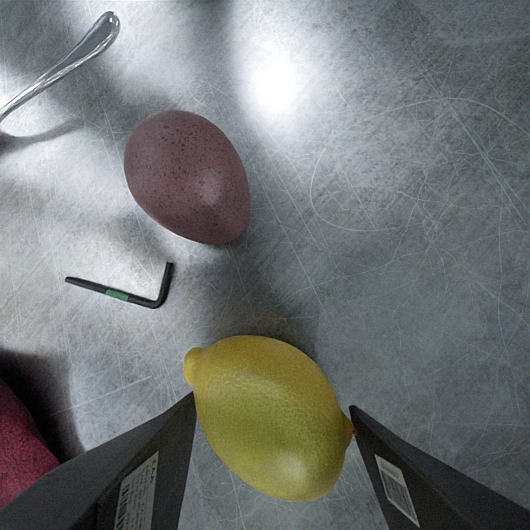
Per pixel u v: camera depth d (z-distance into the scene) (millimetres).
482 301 107
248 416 77
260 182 140
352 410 90
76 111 182
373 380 110
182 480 83
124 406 134
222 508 115
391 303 114
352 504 104
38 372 150
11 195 182
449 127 122
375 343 113
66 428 139
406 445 66
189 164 89
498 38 125
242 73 156
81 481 52
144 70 174
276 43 154
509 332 103
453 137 121
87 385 141
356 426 87
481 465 97
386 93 133
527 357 100
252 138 146
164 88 167
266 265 130
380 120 131
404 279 115
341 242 124
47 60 200
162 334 136
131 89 174
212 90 158
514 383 99
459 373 104
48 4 213
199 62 165
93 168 169
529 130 114
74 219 165
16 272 168
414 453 62
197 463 121
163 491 70
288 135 141
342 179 130
